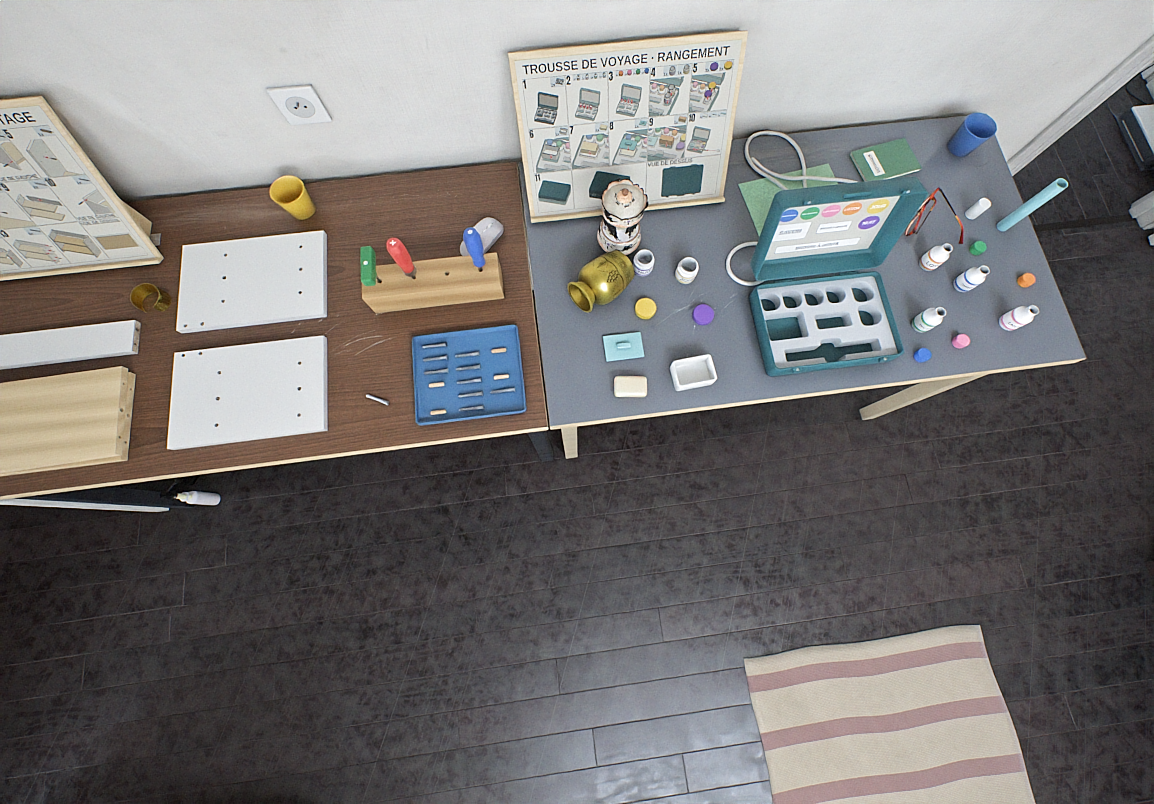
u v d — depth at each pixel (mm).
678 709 1575
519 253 1127
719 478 1761
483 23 888
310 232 1116
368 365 1055
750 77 1074
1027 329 1094
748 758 1543
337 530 1701
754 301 1069
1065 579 1688
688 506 1735
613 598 1656
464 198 1161
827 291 1107
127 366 1049
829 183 1180
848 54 1051
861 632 1638
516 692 1582
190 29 833
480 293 1063
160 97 941
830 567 1689
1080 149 2134
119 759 1523
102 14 794
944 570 1691
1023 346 1084
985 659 1618
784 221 980
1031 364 1074
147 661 1592
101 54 853
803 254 1067
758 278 1055
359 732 1549
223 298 1073
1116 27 1075
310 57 905
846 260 1076
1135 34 1099
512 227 1143
